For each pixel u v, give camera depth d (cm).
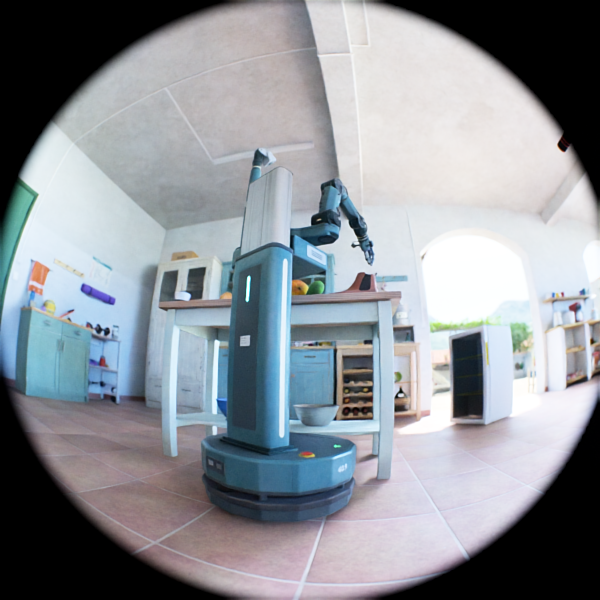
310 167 325.9
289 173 107.1
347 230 394.5
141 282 395.8
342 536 54.9
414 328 312.2
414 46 143.8
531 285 326.4
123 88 168.8
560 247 320.1
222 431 224.7
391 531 54.2
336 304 131.6
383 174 330.5
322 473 67.7
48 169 186.0
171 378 135.7
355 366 339.9
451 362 236.8
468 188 330.8
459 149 263.3
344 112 215.2
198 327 174.5
